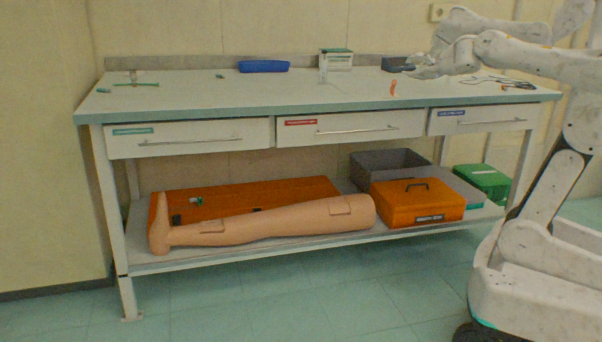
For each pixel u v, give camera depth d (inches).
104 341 57.85
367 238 68.22
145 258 61.71
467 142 98.63
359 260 77.18
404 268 75.43
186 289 68.52
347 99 56.92
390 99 57.52
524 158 70.96
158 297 66.56
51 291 65.79
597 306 45.46
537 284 48.67
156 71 71.23
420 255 79.34
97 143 50.23
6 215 56.65
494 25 55.09
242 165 84.79
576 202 101.82
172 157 80.05
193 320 62.21
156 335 59.28
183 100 53.68
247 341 58.81
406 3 80.73
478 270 52.12
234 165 84.30
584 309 45.17
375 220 73.85
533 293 47.18
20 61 49.83
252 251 62.88
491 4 85.86
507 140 101.84
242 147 55.05
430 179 79.89
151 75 67.95
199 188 82.01
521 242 51.43
